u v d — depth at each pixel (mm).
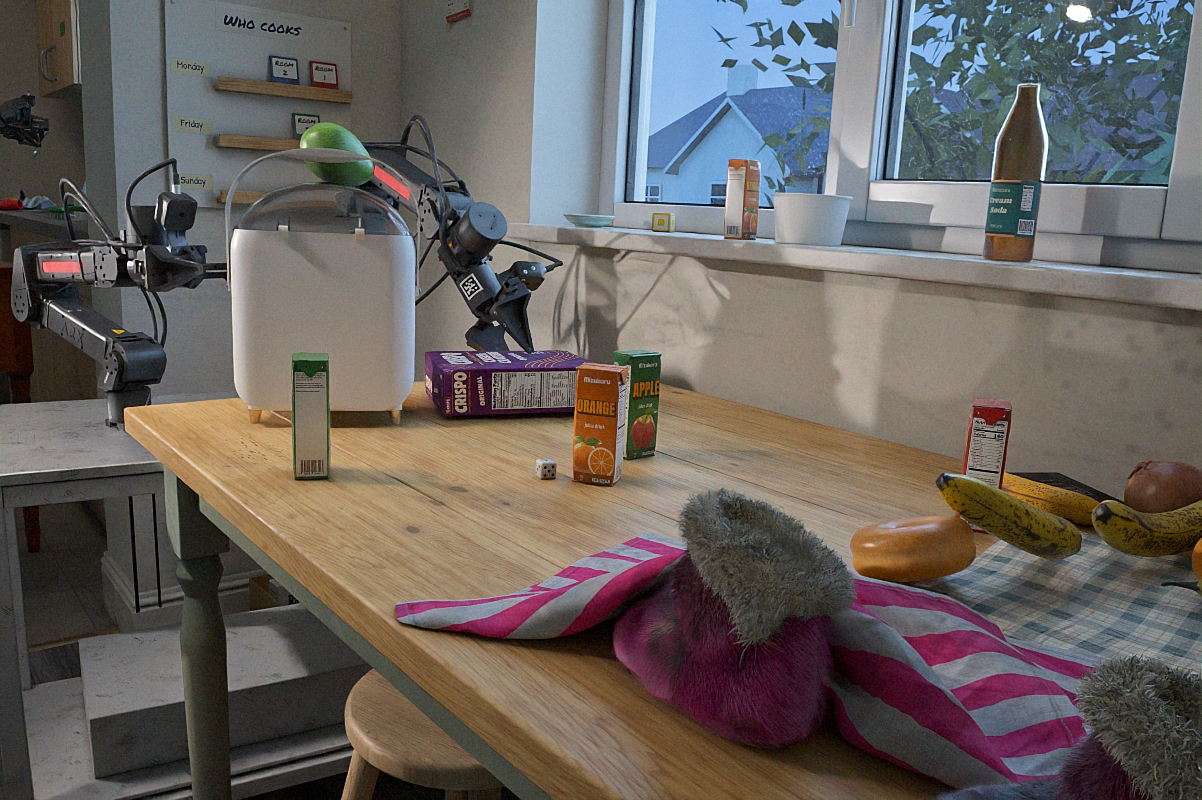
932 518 731
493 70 1888
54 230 2485
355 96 2127
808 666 479
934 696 471
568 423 1218
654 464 1042
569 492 923
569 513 860
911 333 1209
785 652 474
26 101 3517
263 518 804
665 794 449
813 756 487
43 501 1189
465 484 931
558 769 481
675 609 530
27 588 2350
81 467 1205
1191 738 305
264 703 1483
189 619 1196
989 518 700
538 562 737
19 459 1223
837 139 1469
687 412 1324
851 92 1415
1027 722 500
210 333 2024
